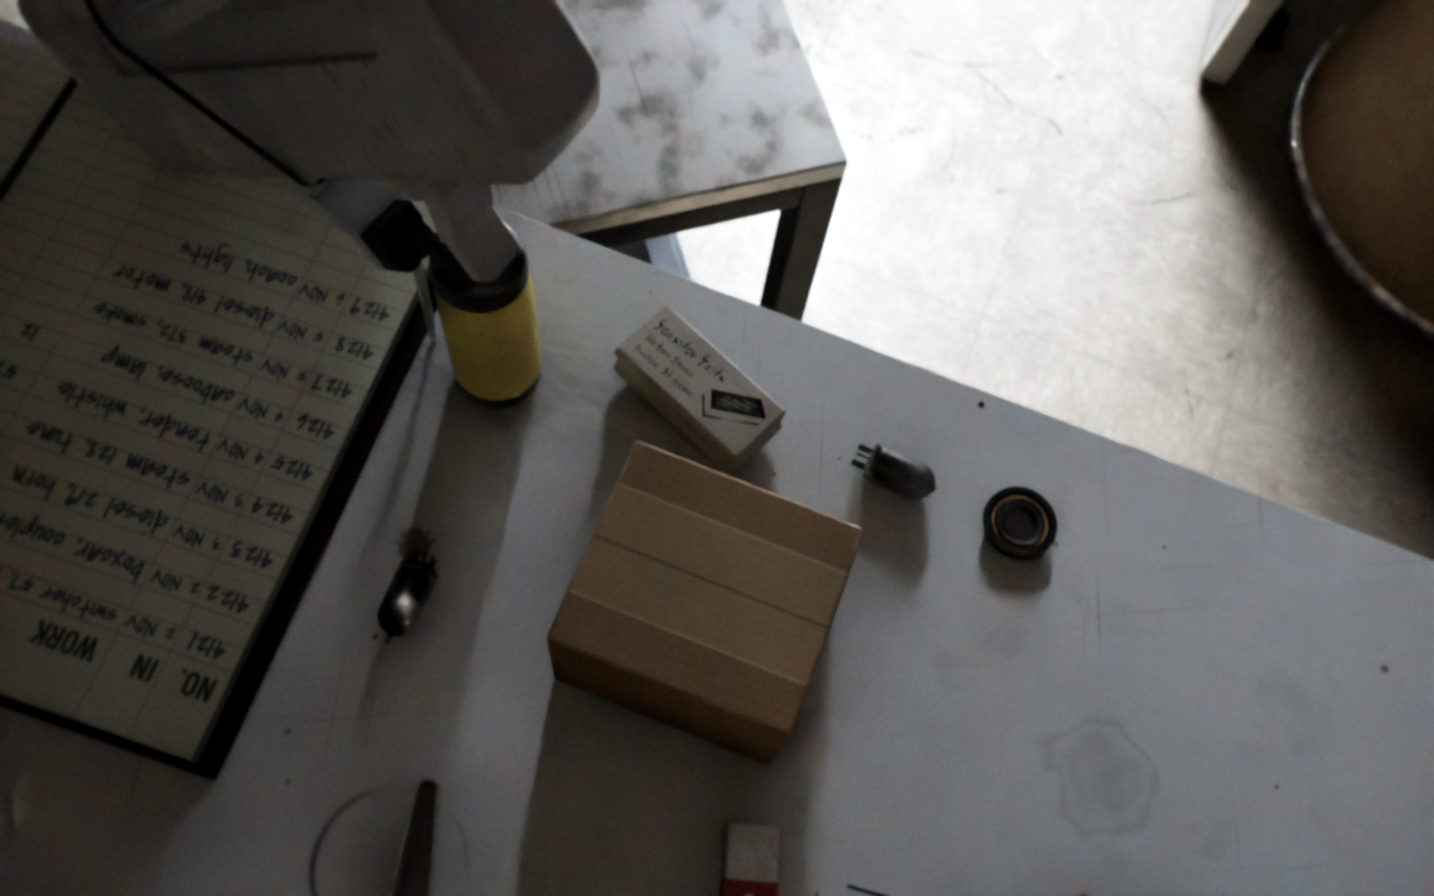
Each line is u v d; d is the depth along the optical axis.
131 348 0.575
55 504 0.545
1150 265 1.557
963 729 0.553
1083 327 1.516
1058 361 1.496
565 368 0.602
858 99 1.614
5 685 0.515
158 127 0.407
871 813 0.537
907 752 0.548
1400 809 0.556
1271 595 0.589
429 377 0.594
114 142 0.614
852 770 0.543
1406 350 1.543
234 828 0.513
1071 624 0.576
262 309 0.587
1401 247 1.493
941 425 0.607
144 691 0.519
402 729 0.533
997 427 0.610
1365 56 1.487
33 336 0.573
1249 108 1.662
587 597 0.489
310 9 0.305
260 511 0.551
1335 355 1.531
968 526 0.589
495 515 0.572
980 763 0.548
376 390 0.587
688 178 0.724
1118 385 1.491
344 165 0.353
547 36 0.299
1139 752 0.556
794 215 0.783
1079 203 1.583
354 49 0.308
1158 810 0.547
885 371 0.616
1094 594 0.582
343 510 0.567
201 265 0.593
